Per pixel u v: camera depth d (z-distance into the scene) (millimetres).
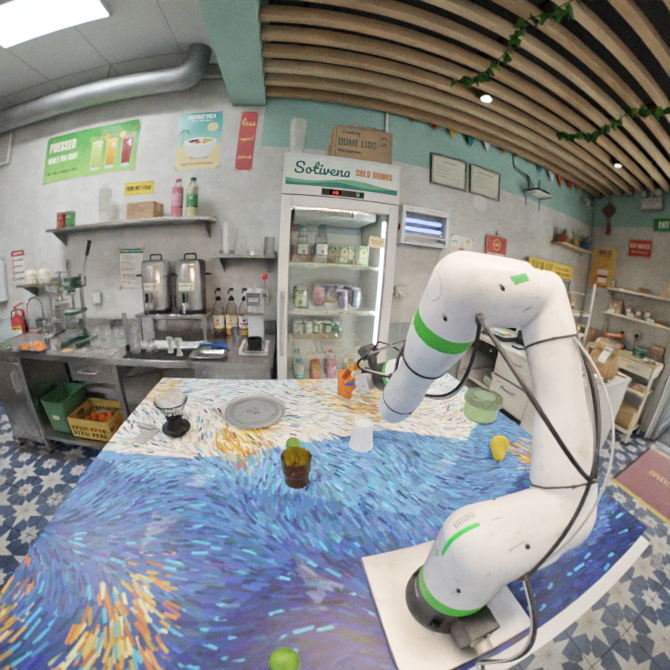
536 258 2249
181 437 764
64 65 885
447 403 1108
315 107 1639
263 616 298
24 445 1222
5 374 1065
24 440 1267
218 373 1365
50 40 638
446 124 1710
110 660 148
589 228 2374
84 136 1311
